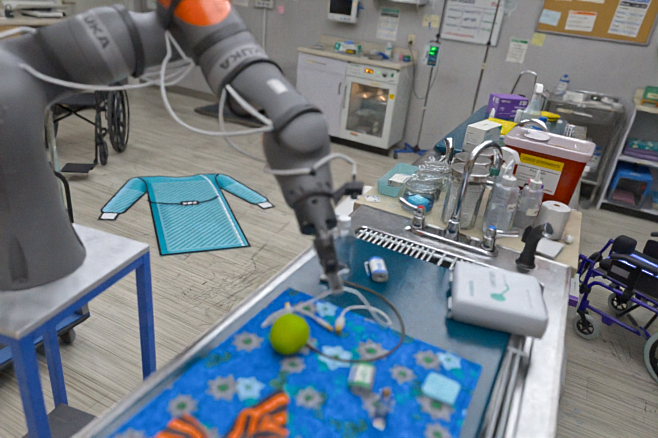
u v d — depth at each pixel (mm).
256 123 5420
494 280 1071
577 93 4117
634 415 2138
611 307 2854
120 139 4379
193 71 6248
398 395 807
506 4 4137
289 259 2988
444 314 1031
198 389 773
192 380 788
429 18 4747
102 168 3943
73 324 2053
